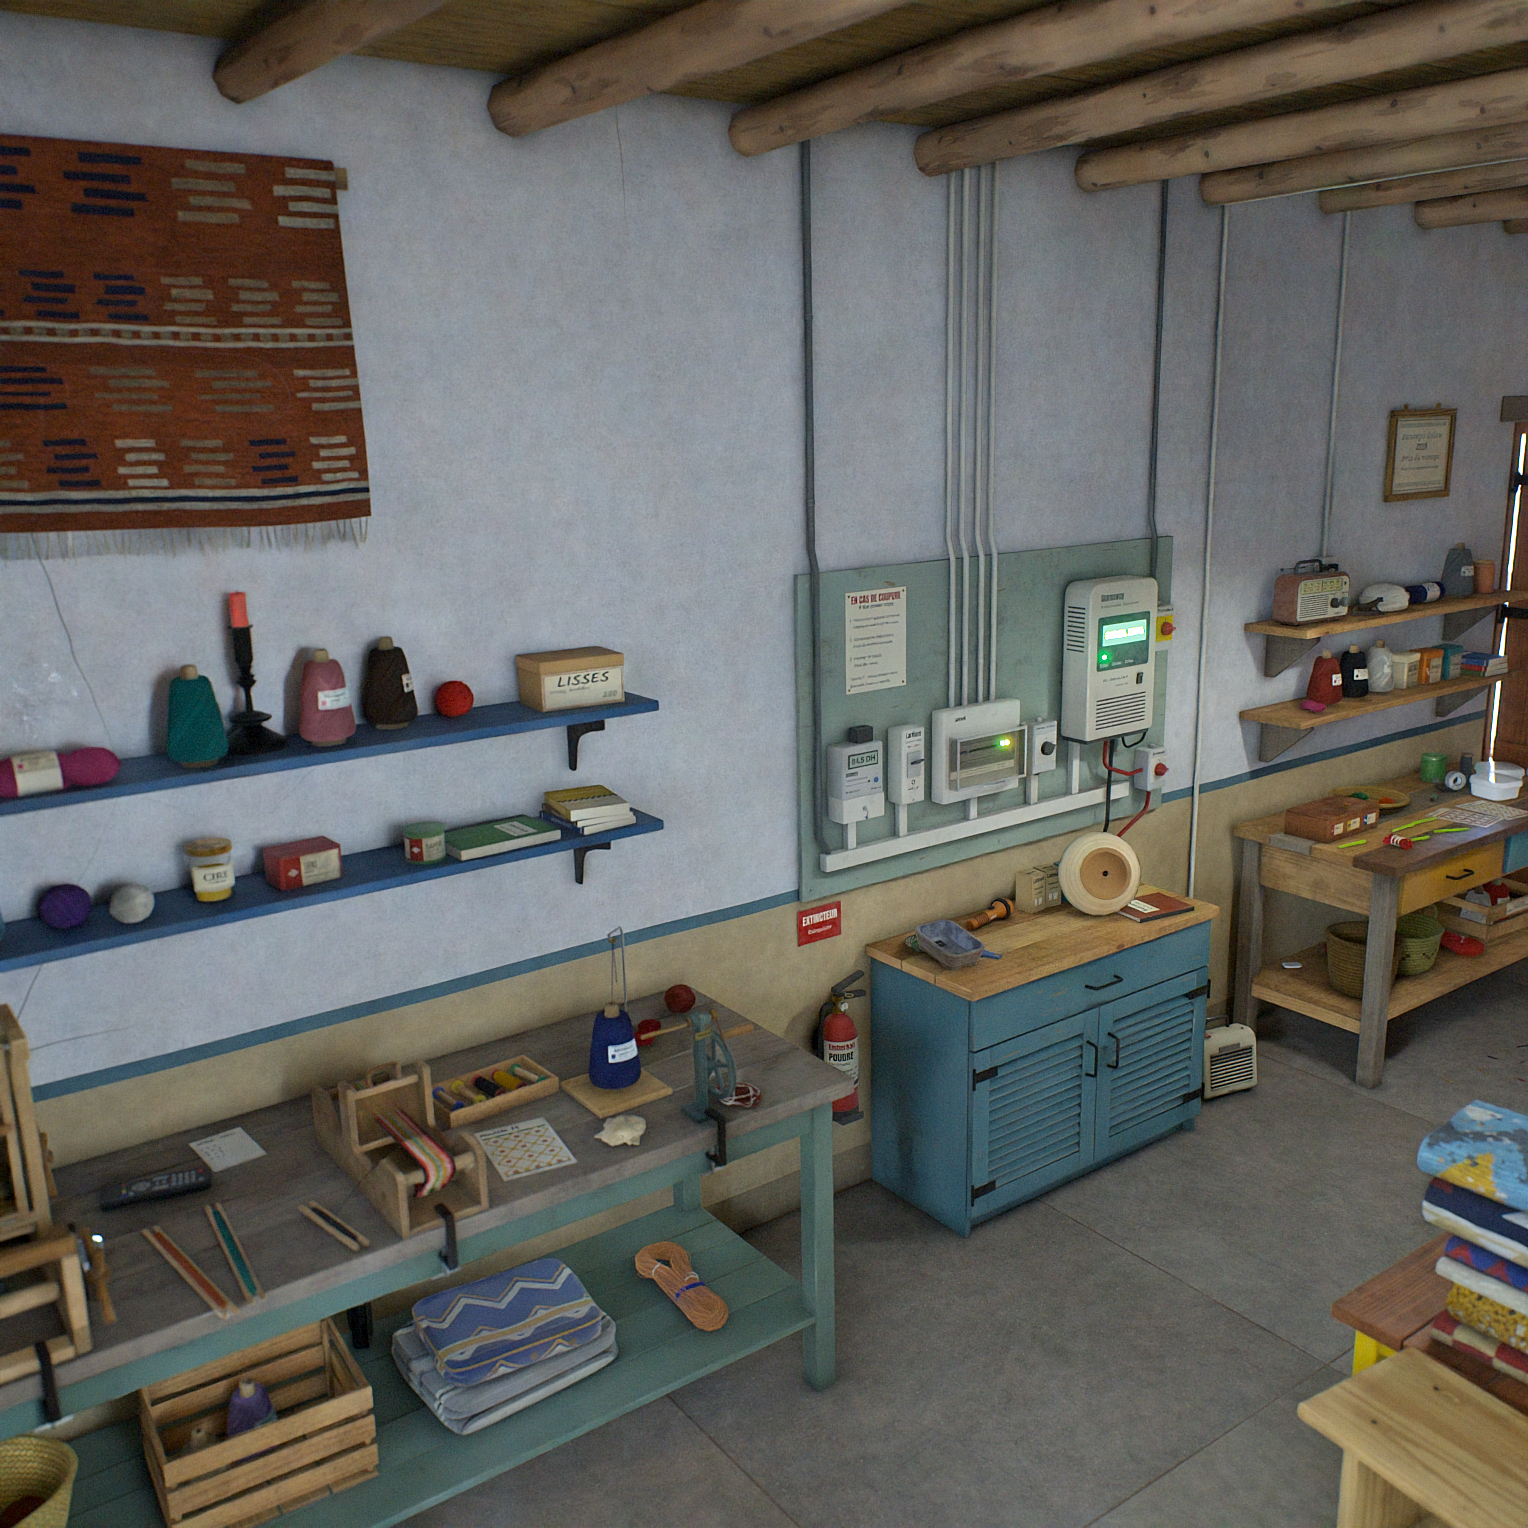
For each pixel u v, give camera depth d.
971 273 3.824
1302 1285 3.666
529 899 3.374
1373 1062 4.669
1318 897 4.760
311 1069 3.131
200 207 2.661
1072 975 3.940
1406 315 5.027
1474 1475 2.246
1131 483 4.346
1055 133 3.278
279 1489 2.691
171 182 2.626
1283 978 5.000
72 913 2.645
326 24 2.223
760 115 3.210
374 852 3.091
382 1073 3.216
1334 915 5.460
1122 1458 3.081
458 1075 3.198
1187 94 2.976
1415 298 5.040
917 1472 3.054
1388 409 5.066
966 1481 3.025
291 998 3.074
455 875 3.250
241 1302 2.397
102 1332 2.320
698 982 3.715
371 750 2.844
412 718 2.997
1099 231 4.076
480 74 2.952
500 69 2.937
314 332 2.810
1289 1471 3.031
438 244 2.965
